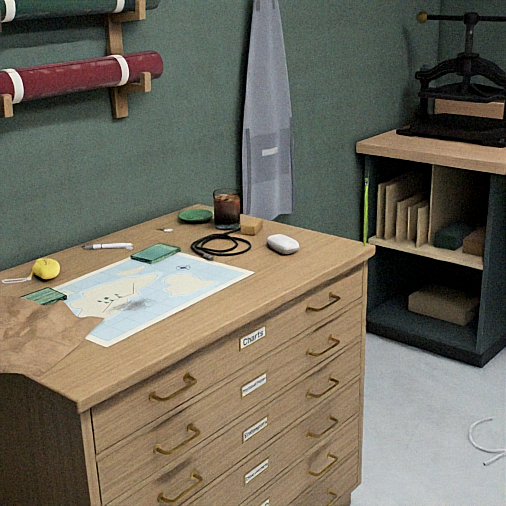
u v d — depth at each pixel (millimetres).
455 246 3203
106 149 2229
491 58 3476
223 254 2079
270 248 2130
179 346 1596
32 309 1760
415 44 3459
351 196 3309
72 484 1534
